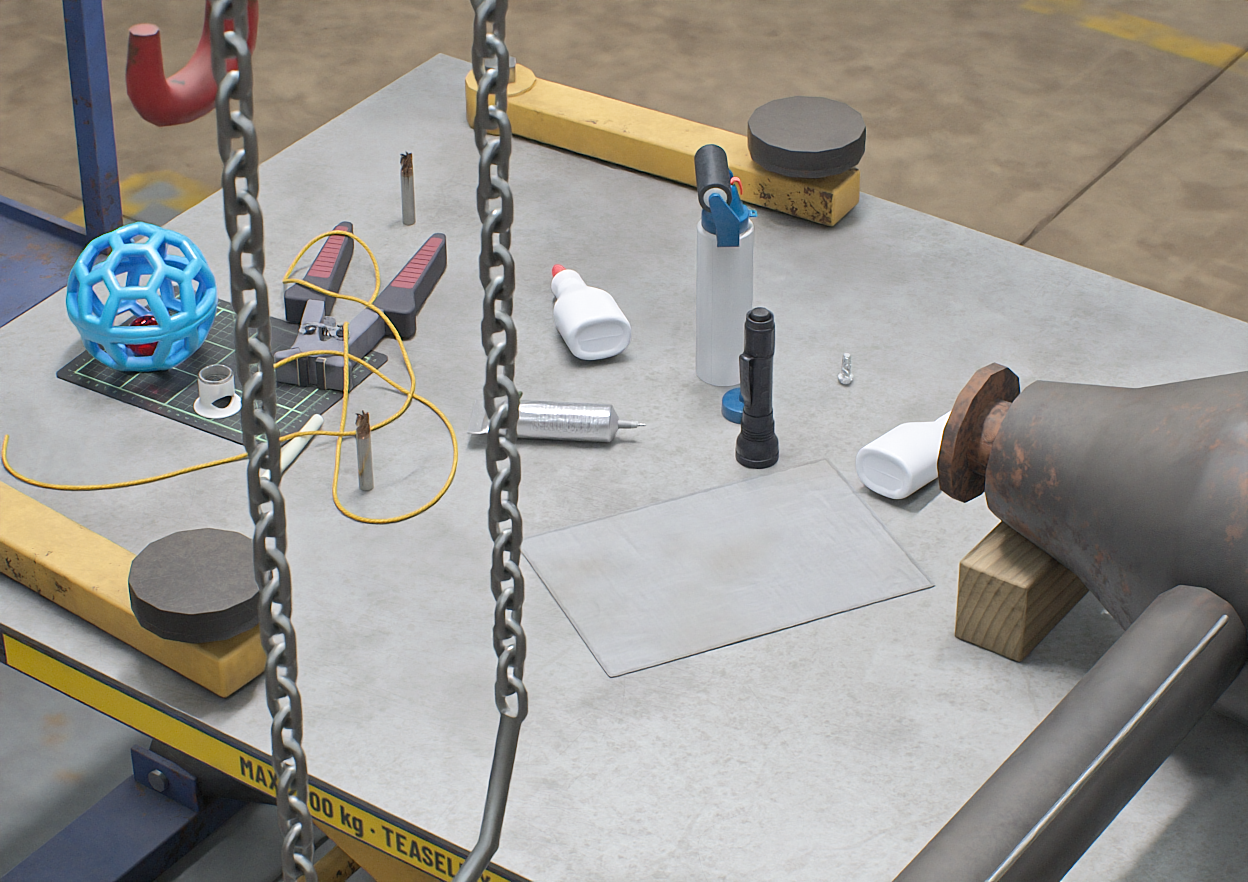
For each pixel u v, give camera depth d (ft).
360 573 8.378
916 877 6.529
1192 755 7.750
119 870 10.490
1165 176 14.560
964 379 9.134
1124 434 7.627
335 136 10.328
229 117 3.501
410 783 7.680
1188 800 7.611
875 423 8.950
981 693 7.956
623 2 16.019
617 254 9.708
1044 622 8.095
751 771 7.714
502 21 3.885
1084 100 15.163
